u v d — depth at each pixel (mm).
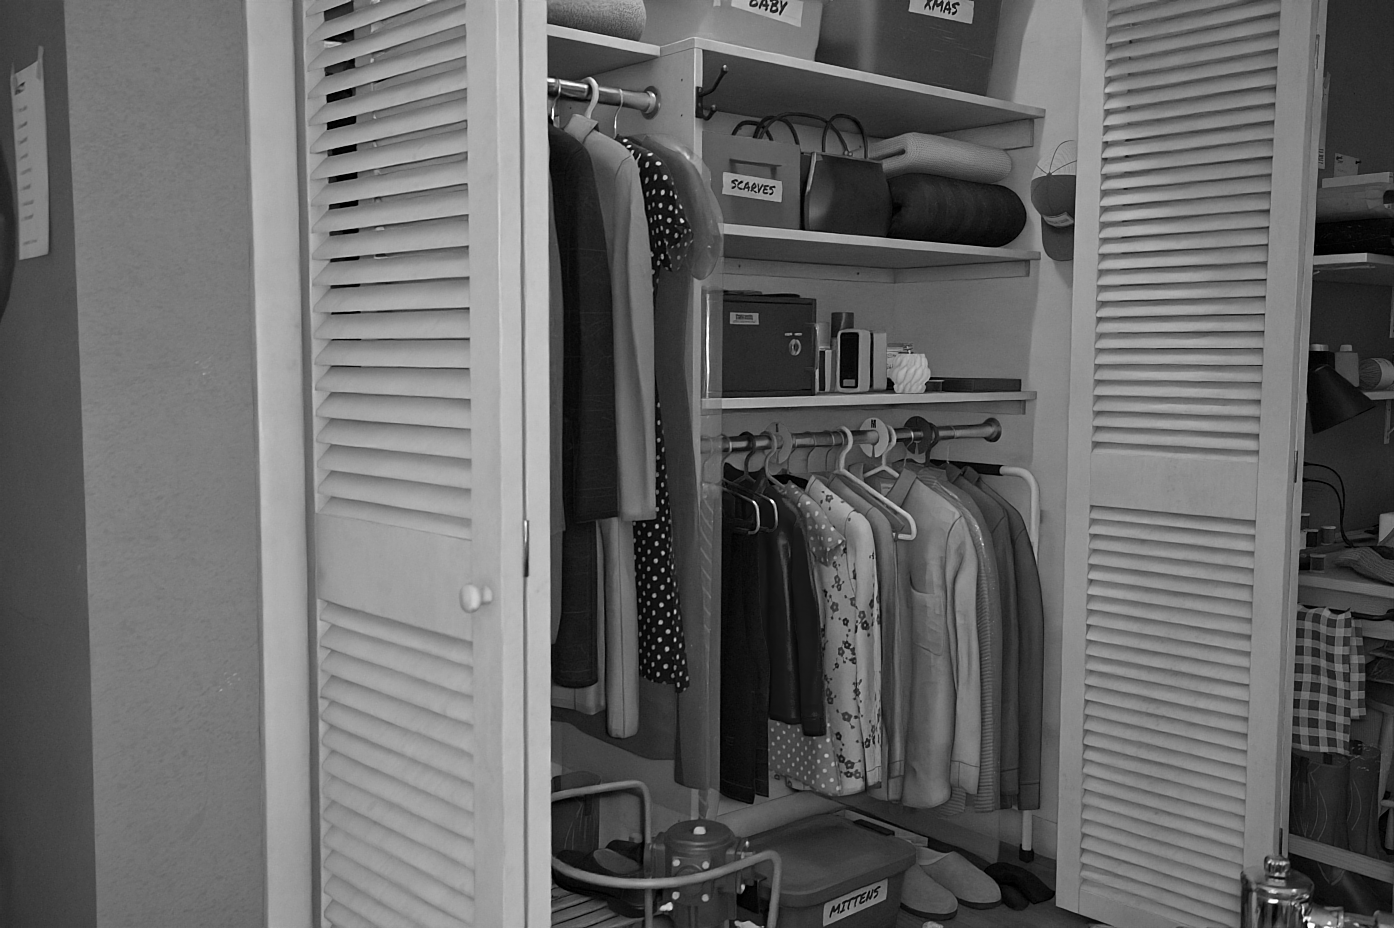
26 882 1735
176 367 1496
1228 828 2560
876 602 2604
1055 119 3043
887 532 2645
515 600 1358
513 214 1324
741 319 2544
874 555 2613
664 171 2227
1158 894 2662
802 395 2665
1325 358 3052
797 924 2523
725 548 2576
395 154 1459
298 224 1576
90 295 1433
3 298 1196
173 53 1472
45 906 1662
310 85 1585
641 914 2263
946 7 2896
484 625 1371
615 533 2200
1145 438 2622
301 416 1588
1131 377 2632
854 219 2726
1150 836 2660
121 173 1445
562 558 2149
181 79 1479
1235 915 2555
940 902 2791
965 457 3293
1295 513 2452
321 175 1571
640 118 2511
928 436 3018
